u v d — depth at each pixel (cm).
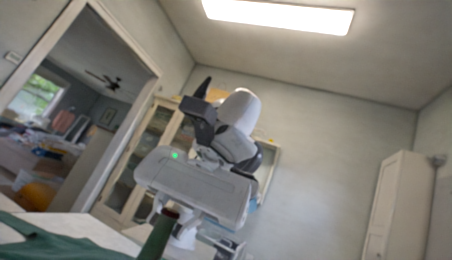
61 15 145.0
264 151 230.4
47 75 613.8
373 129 215.3
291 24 168.6
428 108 195.0
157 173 35.8
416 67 167.6
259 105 46.9
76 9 152.3
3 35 124.4
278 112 245.0
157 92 249.2
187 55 279.2
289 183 213.9
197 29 231.0
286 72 239.0
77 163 242.8
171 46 248.6
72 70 646.7
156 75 240.8
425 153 176.4
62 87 656.8
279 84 258.3
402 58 165.1
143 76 441.7
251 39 212.1
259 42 211.6
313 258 186.6
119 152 224.0
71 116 671.2
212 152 37.7
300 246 192.0
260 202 207.4
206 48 257.6
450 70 158.5
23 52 134.3
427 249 137.5
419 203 149.2
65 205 225.8
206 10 199.9
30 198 256.9
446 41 140.6
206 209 31.6
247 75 273.5
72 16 151.3
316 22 158.1
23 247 48.0
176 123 222.2
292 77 243.2
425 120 193.6
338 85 224.4
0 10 120.6
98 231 72.9
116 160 223.5
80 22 326.7
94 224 77.1
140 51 210.7
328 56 192.9
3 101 131.4
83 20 316.7
